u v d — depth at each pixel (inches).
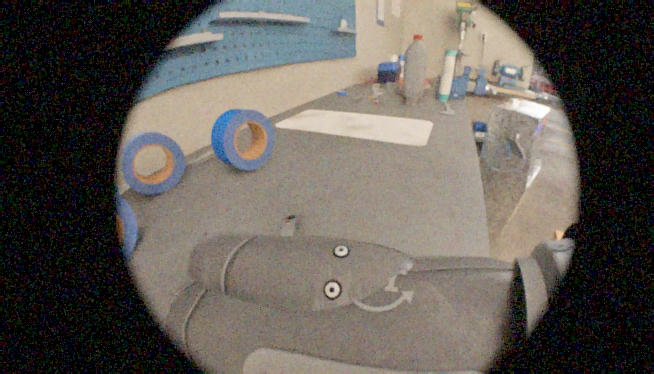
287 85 33.63
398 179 15.93
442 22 82.54
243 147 22.24
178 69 17.43
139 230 11.84
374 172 16.90
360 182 15.74
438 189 14.69
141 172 17.39
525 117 36.32
